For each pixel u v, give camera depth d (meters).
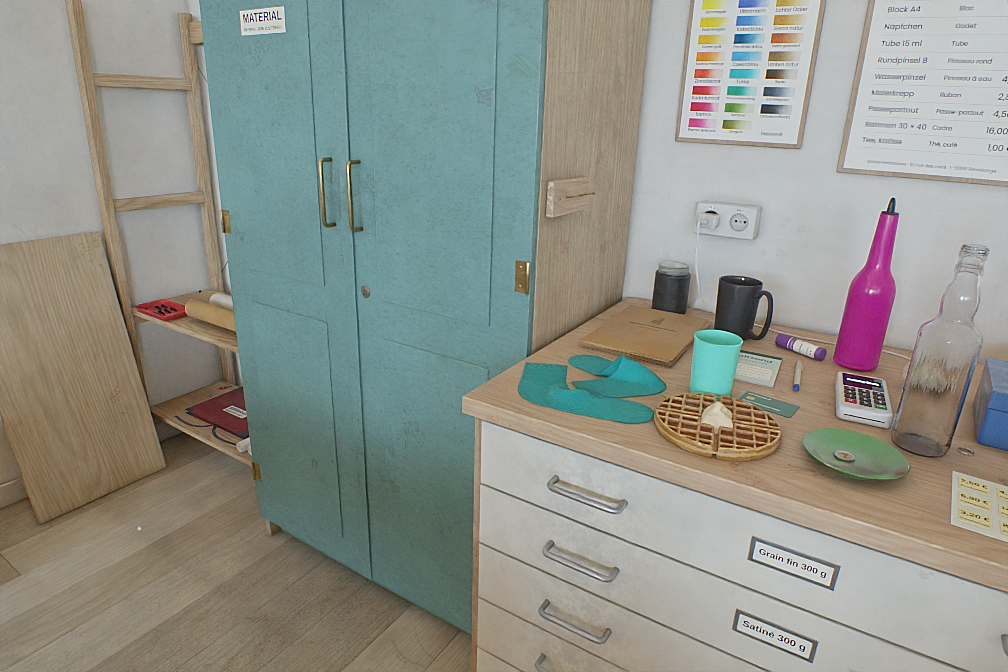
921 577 0.667
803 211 1.273
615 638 0.932
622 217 1.421
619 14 1.187
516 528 0.981
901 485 0.749
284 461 1.690
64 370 1.942
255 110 1.367
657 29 1.330
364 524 1.564
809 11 1.163
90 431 2.008
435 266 1.206
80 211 1.996
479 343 1.204
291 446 1.651
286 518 1.776
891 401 0.984
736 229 1.327
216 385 2.526
